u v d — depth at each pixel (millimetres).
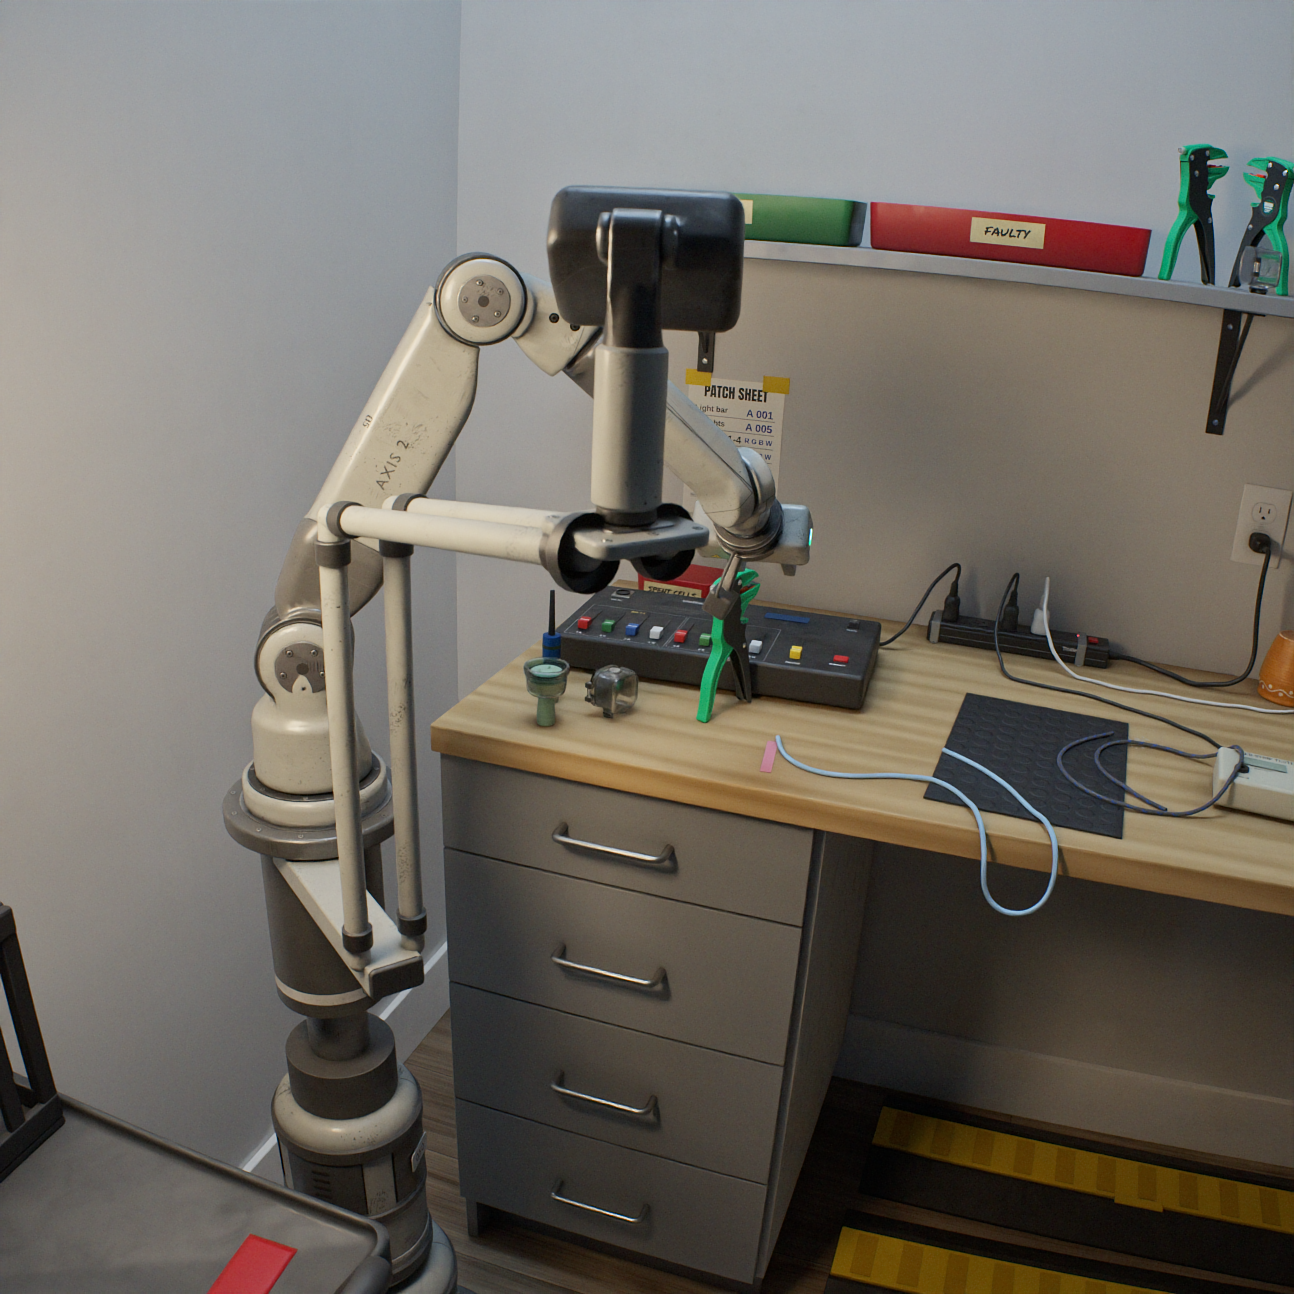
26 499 1081
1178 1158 1870
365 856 1042
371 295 1605
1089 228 1331
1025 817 1189
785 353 1698
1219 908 1757
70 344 1097
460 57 1695
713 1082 1418
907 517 1721
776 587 1827
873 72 1517
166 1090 1432
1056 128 1464
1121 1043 1893
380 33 1486
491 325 894
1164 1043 1866
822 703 1434
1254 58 1346
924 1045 2006
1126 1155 1838
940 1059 2006
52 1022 1216
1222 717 1466
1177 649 1649
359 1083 1116
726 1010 1373
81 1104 833
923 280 1596
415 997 2081
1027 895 1861
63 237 1056
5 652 1087
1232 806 1214
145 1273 705
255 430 1415
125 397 1188
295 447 1503
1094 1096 1929
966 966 1942
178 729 1369
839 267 1628
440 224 1745
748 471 999
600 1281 1641
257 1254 731
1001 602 1612
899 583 1759
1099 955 1853
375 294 1614
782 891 1291
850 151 1566
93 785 1239
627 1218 1507
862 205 1483
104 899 1279
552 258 536
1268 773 1219
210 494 1355
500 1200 1627
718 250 522
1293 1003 1764
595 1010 1439
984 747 1346
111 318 1144
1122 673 1600
